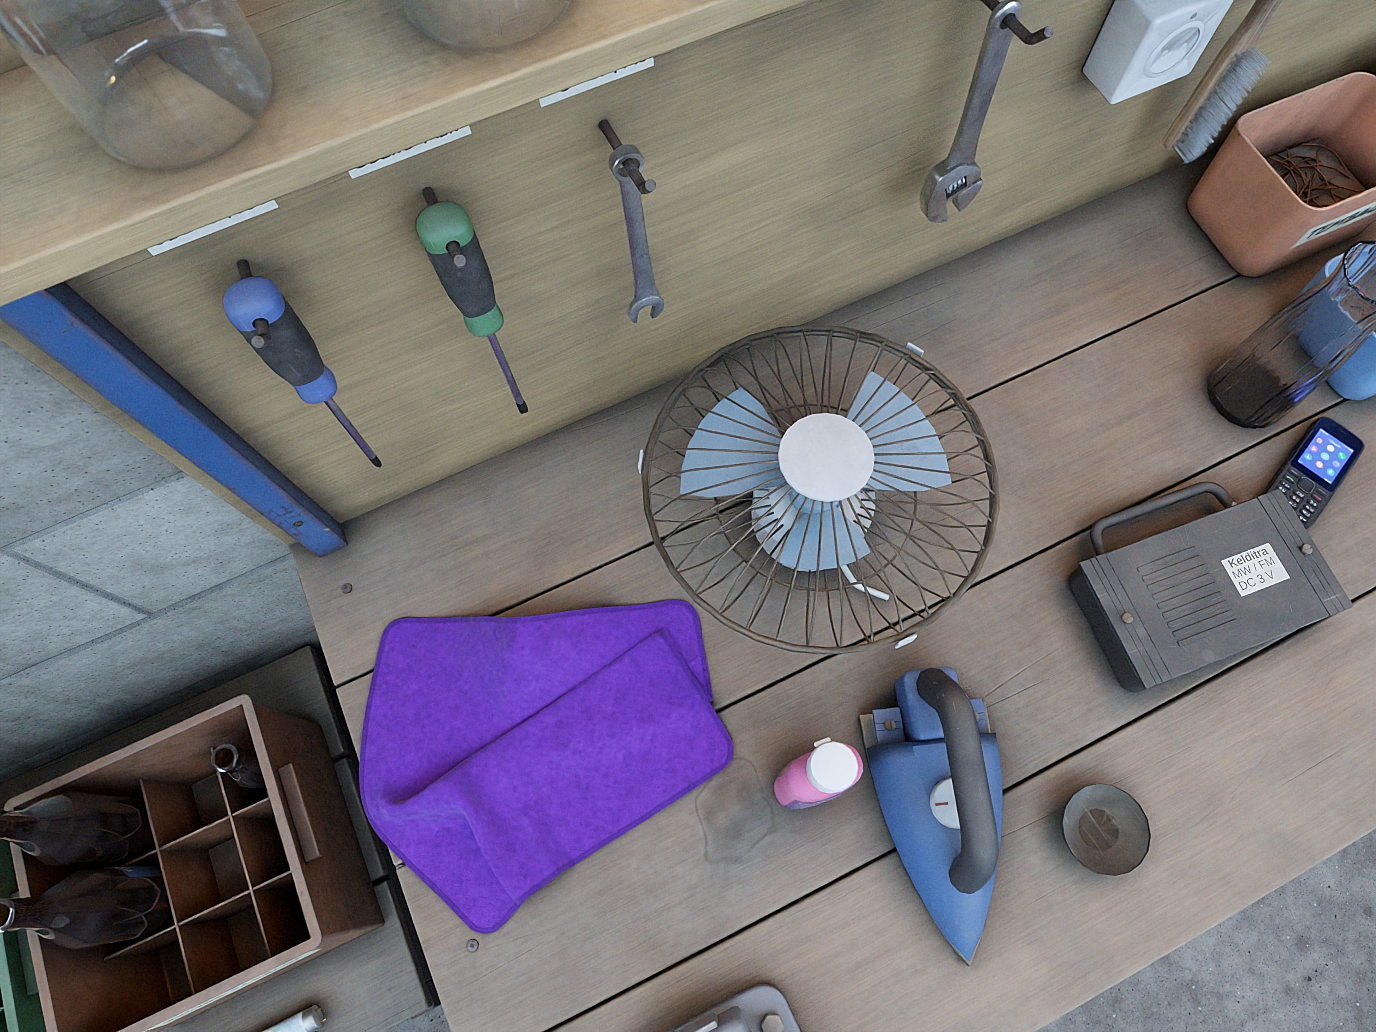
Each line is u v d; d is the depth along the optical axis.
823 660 0.818
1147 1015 1.429
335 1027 0.955
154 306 0.527
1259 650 0.795
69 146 0.361
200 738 0.926
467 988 0.709
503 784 0.755
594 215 0.634
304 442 0.714
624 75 0.535
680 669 0.791
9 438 0.598
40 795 0.866
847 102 0.649
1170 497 0.820
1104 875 0.729
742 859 0.740
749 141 0.639
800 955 0.713
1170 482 0.853
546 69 0.374
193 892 0.951
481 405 0.784
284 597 0.992
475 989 0.709
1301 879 1.497
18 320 0.462
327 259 0.557
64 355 0.496
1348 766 0.755
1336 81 0.878
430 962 0.716
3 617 0.779
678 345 0.847
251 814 0.965
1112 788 0.730
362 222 0.544
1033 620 0.808
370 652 0.809
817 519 0.743
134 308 0.522
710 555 0.836
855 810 0.752
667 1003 0.702
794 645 0.681
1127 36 0.681
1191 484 0.852
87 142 0.362
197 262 0.514
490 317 0.592
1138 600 0.767
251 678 1.094
